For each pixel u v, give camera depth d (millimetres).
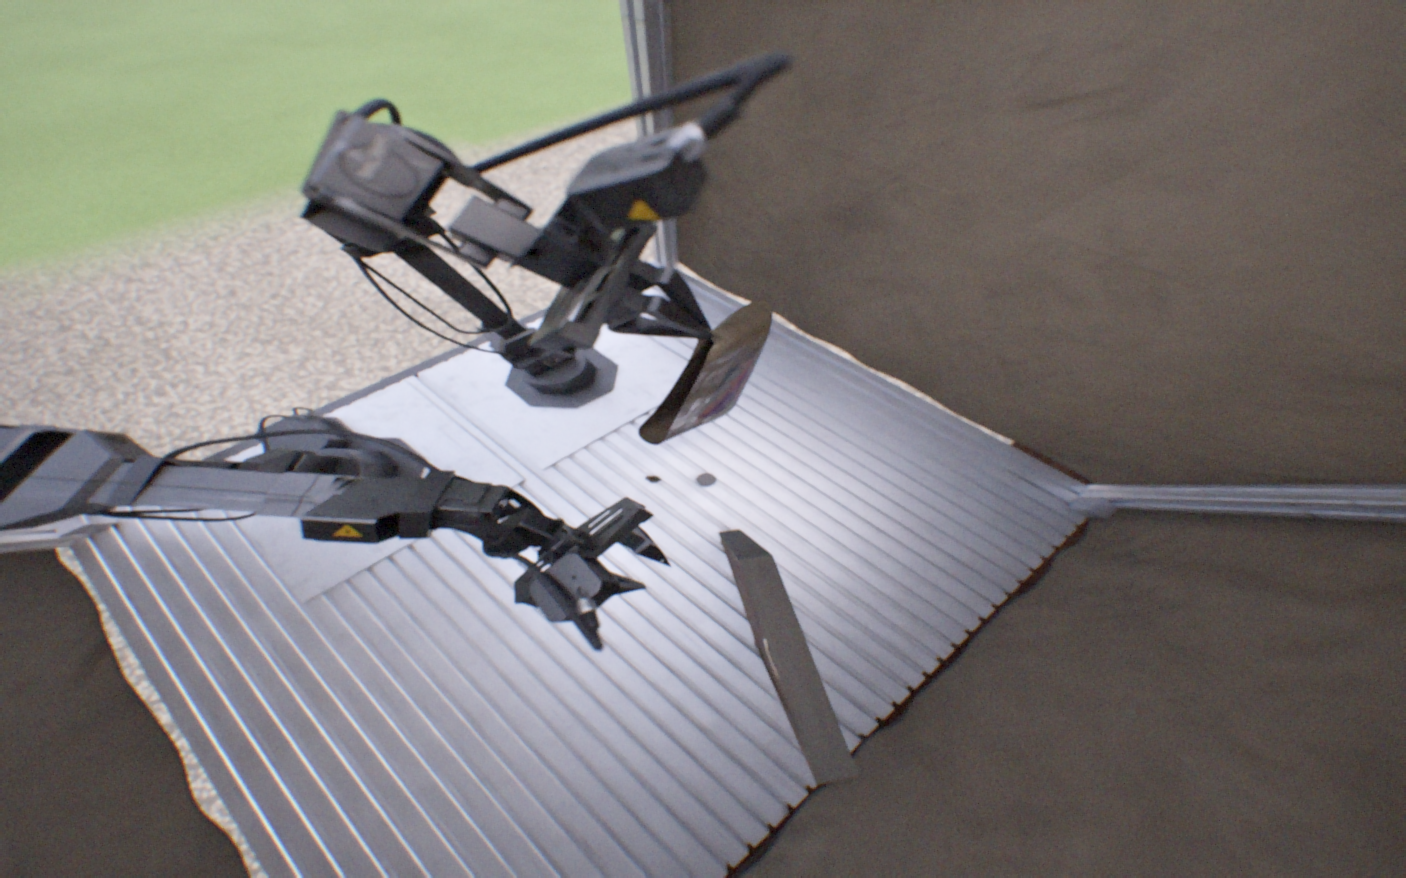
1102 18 257
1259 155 266
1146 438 530
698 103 507
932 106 358
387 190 172
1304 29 220
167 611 569
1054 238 384
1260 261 312
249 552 608
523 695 534
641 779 492
